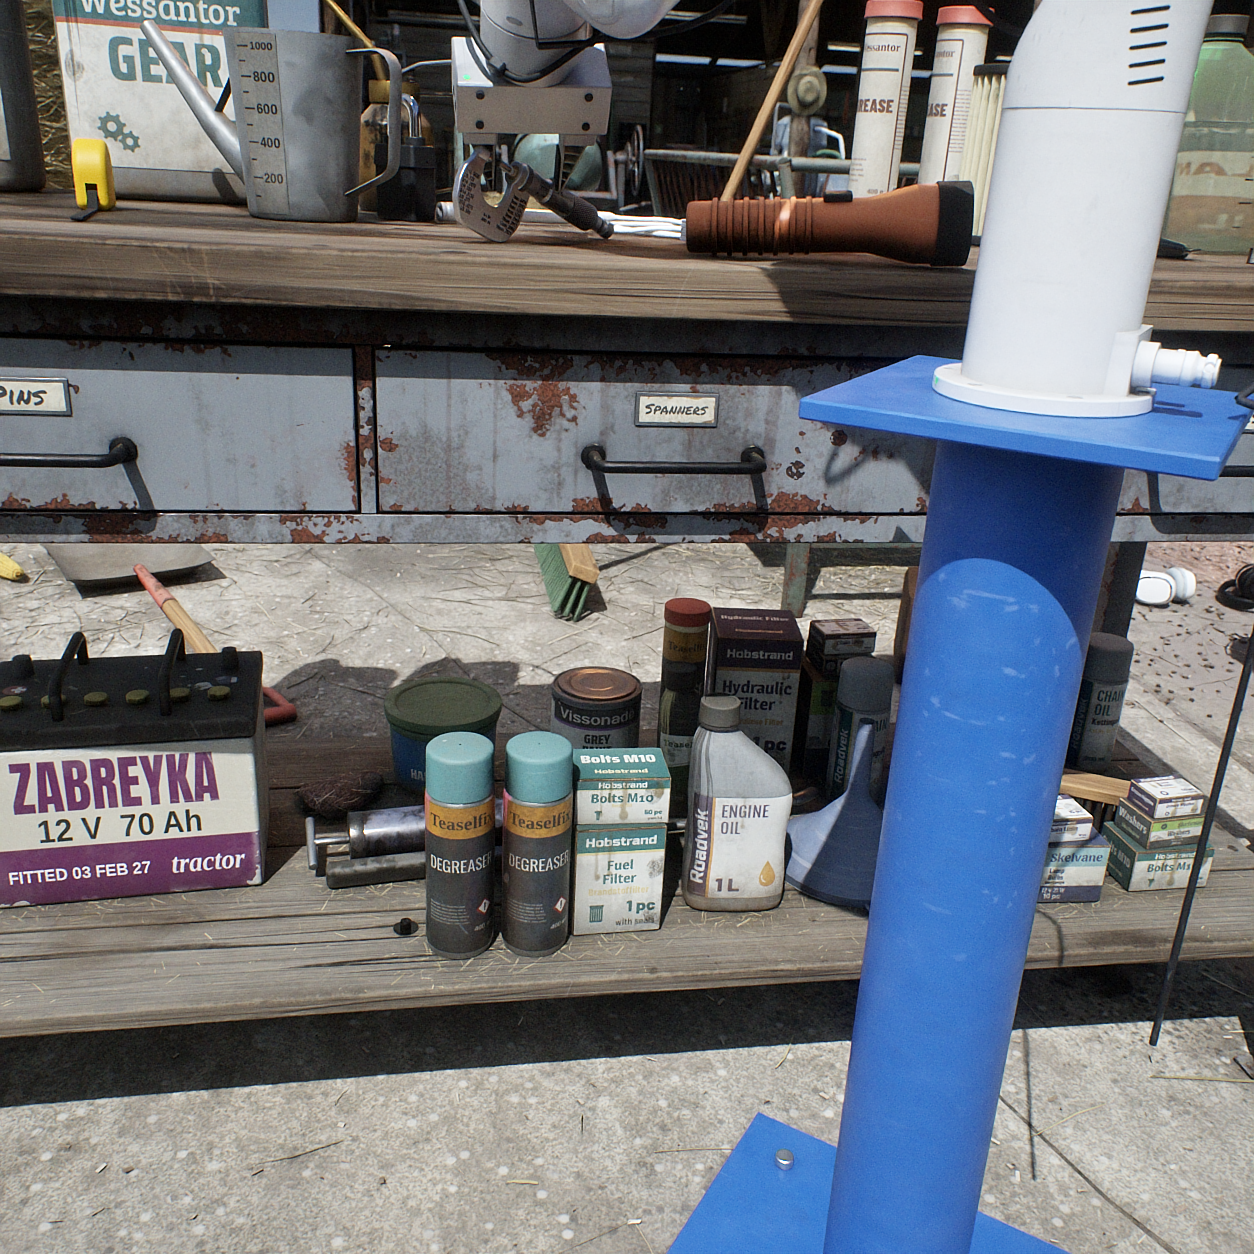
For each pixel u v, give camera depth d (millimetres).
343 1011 1120
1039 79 640
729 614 1540
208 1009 1096
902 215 915
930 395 714
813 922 1255
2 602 2502
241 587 2658
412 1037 1358
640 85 14427
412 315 899
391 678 2251
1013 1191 1201
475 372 920
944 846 786
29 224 885
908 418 659
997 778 760
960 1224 905
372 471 937
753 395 961
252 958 1157
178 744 1187
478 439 939
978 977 815
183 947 1168
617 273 874
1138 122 629
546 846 1132
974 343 706
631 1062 1338
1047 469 688
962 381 705
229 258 830
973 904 794
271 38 999
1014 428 635
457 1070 1314
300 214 1058
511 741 1131
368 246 881
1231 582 2923
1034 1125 1289
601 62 901
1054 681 740
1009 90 663
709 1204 1150
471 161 927
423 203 1161
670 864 1341
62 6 1146
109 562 2734
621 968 1169
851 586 2869
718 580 2862
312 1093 1273
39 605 2501
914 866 805
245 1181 1165
